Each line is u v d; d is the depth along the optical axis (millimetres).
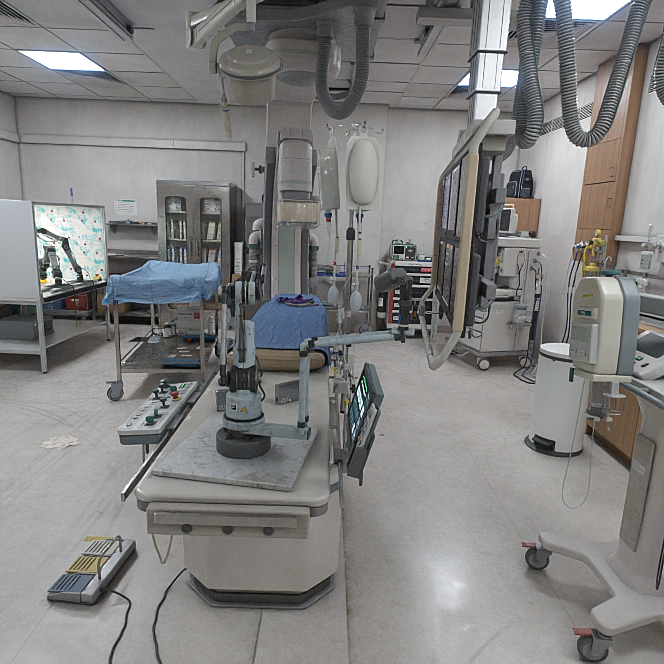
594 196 4478
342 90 5591
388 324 6551
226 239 6523
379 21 3207
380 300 6576
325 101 3207
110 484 2821
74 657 1720
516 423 3912
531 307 5313
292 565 1891
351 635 1854
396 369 5232
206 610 1946
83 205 5233
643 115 3978
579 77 4874
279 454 1457
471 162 1773
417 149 6555
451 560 2288
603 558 2069
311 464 1440
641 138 3993
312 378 2218
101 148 6729
